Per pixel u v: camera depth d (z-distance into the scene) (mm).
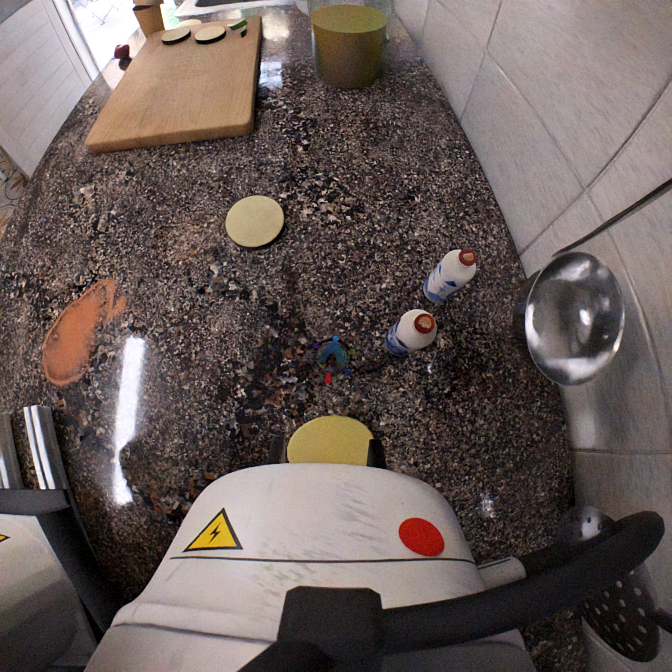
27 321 218
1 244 272
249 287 258
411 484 53
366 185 327
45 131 1498
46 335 212
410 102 417
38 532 72
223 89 408
